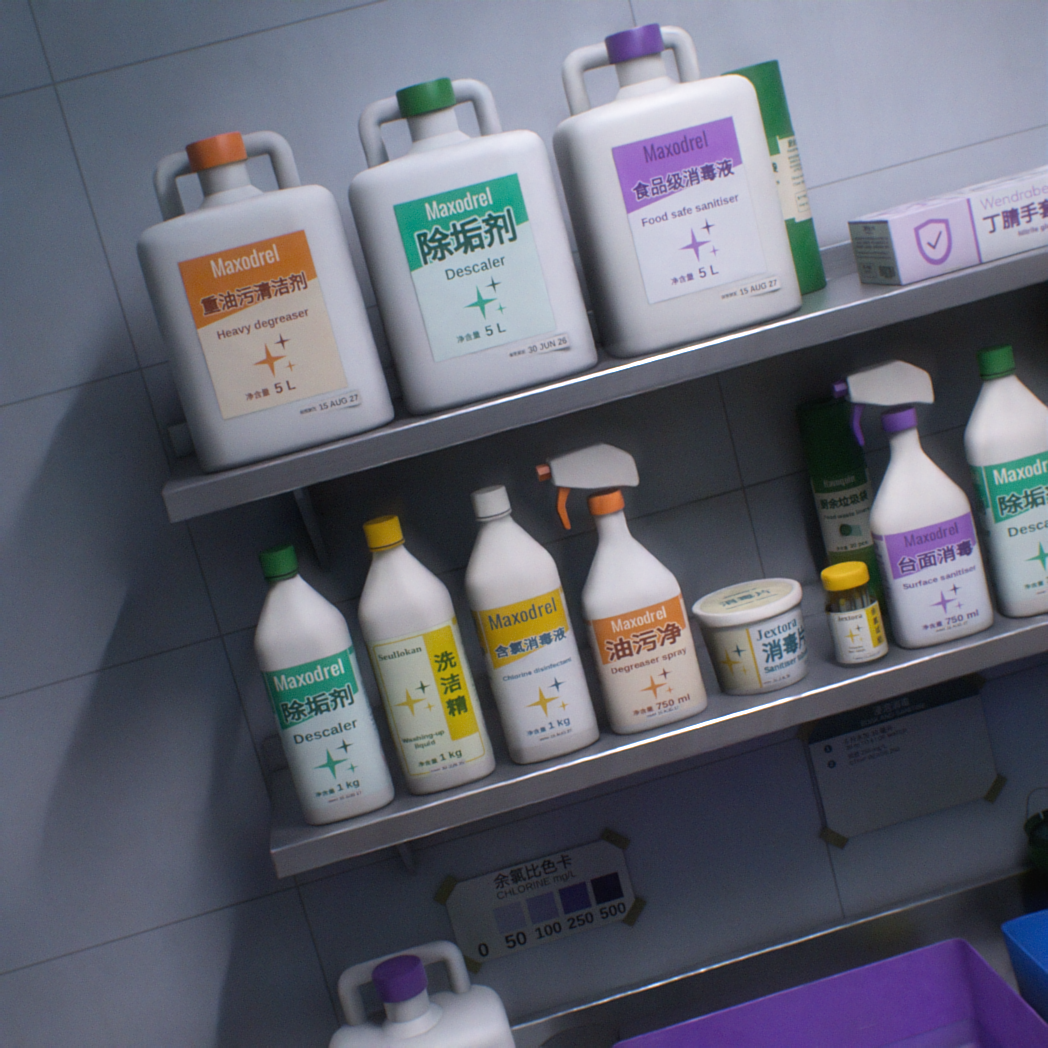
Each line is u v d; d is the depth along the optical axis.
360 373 1.612
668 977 1.997
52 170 1.769
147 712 1.878
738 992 2.006
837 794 2.000
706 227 1.628
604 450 1.669
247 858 1.922
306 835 1.669
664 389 1.895
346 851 1.662
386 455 1.602
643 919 1.998
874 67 1.865
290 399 1.603
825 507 1.861
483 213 1.597
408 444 1.603
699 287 1.637
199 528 1.852
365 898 1.948
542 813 1.959
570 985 2.000
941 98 1.881
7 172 1.764
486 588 1.662
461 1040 1.745
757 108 1.634
